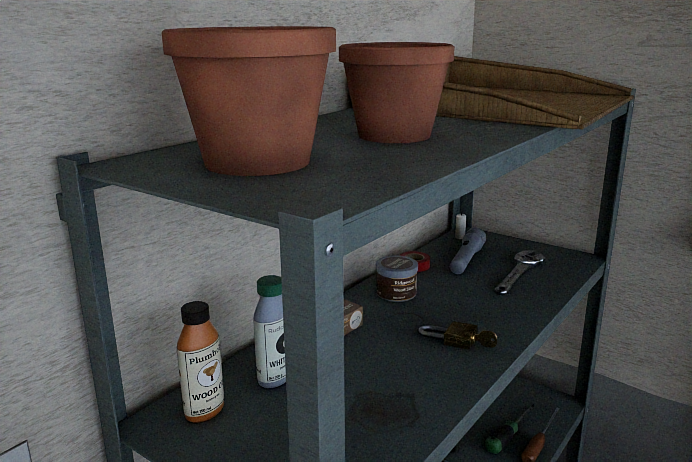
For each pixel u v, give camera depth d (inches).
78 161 25.84
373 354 35.91
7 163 24.22
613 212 47.38
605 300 53.06
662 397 52.33
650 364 52.19
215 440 28.80
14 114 24.07
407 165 25.26
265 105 22.51
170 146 29.31
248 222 35.80
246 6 32.49
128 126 28.23
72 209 25.48
